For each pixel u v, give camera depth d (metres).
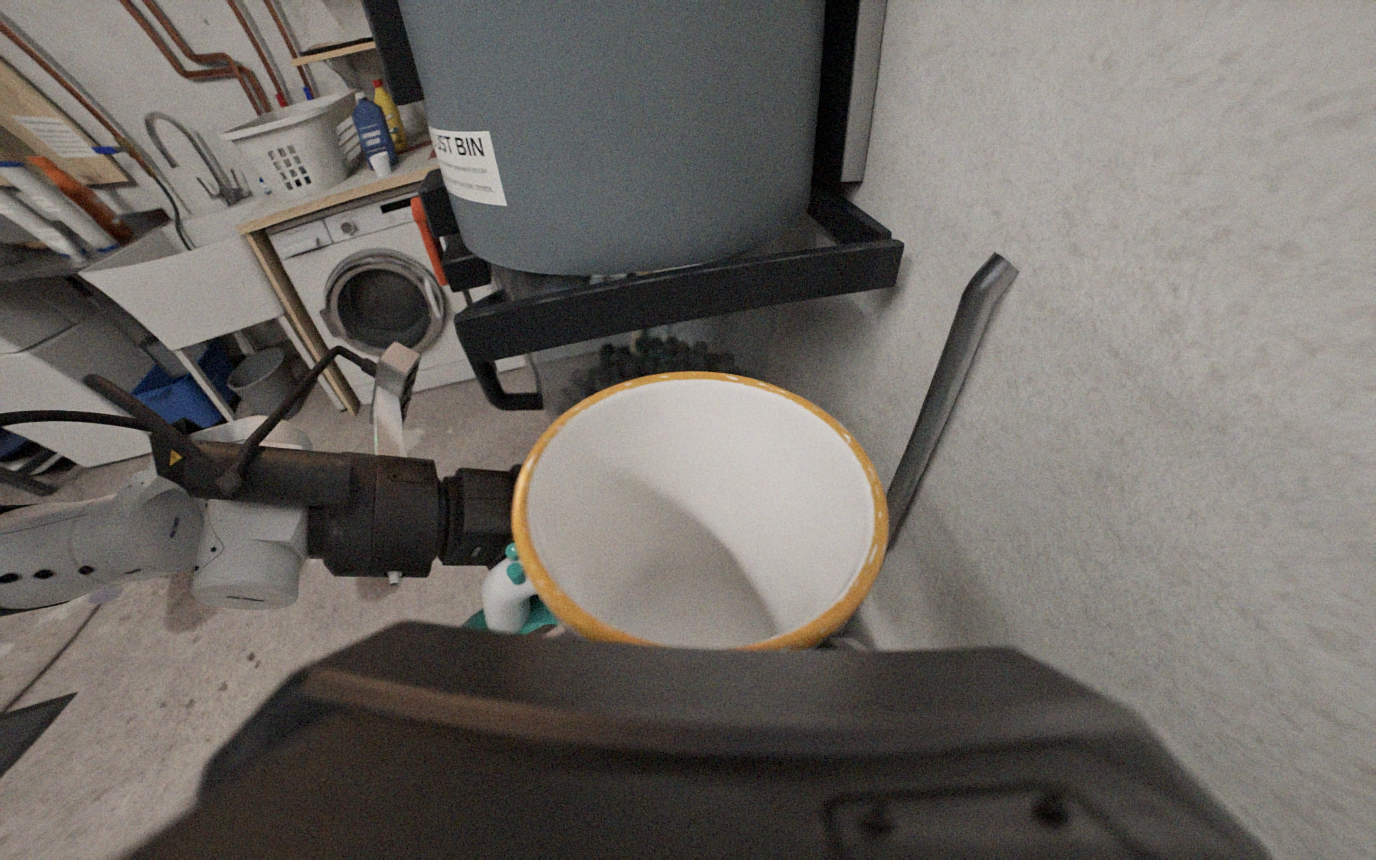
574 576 0.127
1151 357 0.195
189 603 1.362
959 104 0.266
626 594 0.166
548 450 0.112
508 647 0.060
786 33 0.258
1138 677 0.226
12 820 0.995
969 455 0.351
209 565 0.233
